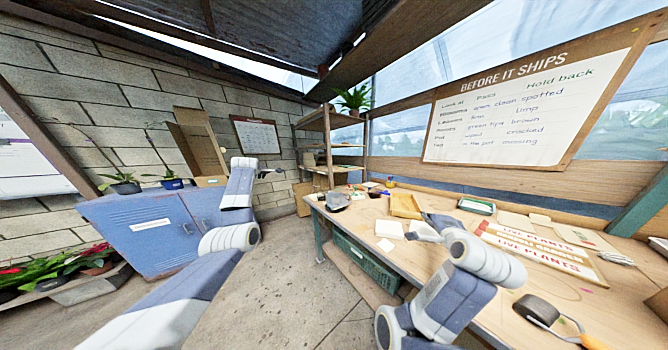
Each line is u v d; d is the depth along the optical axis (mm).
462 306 194
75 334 705
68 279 835
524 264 352
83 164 913
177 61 1008
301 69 1397
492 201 705
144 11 818
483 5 542
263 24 955
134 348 117
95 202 753
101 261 850
